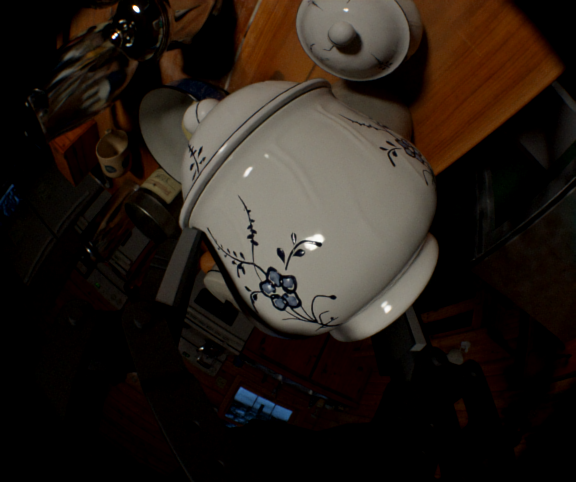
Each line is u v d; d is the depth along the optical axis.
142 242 2.354
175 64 0.344
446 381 0.074
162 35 0.197
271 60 0.294
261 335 2.538
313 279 0.077
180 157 0.433
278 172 0.080
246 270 0.087
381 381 2.561
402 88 0.258
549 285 0.370
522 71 0.169
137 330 0.058
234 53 0.301
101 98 0.283
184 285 0.076
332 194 0.076
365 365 2.810
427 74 0.232
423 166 0.088
